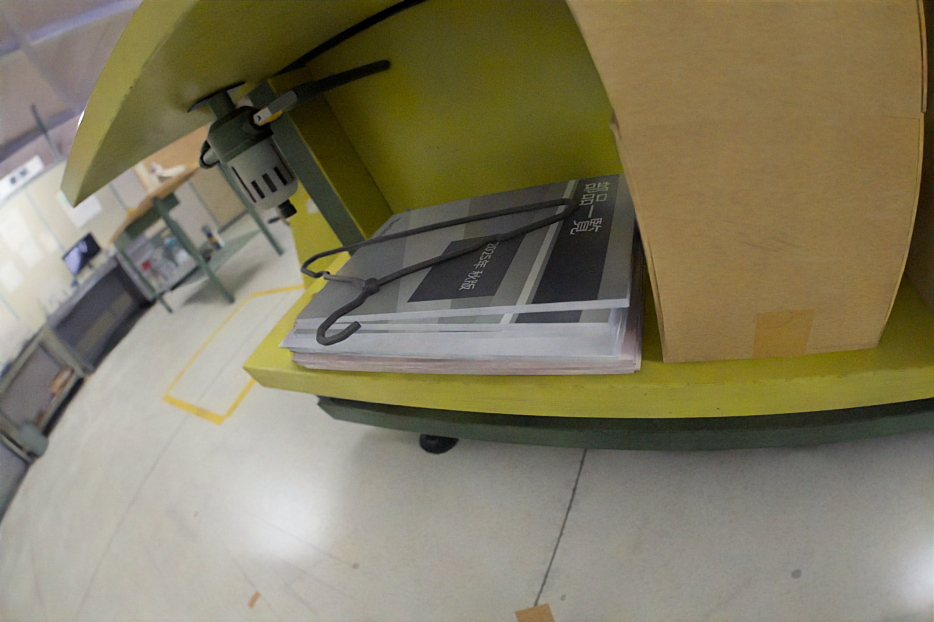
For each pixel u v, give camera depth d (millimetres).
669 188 222
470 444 713
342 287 478
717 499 467
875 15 81
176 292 2822
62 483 1124
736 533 412
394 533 600
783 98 150
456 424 604
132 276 2719
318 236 1230
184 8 130
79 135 239
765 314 264
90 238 2548
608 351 292
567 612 409
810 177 180
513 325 329
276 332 655
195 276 1879
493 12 423
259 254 2399
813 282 229
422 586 503
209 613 494
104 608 485
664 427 470
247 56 314
